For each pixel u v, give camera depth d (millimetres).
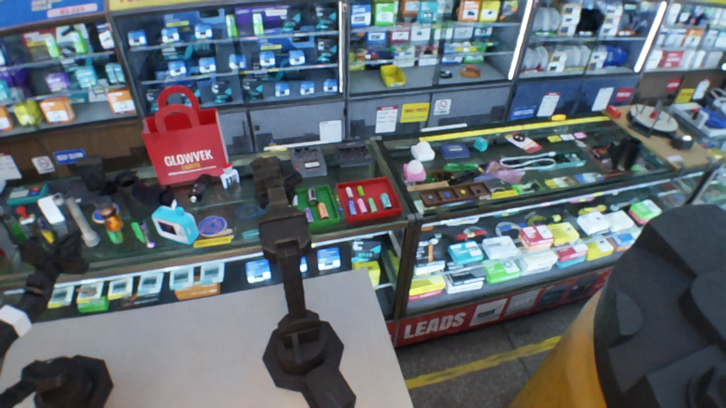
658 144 1673
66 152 2362
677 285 865
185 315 1111
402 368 1865
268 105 2534
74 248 906
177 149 1315
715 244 927
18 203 1245
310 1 2189
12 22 1824
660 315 815
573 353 1010
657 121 1761
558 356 1115
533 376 1368
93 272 1094
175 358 1011
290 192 1162
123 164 2532
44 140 2271
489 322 1970
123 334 1052
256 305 1148
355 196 1368
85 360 975
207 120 1392
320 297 1177
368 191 1390
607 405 789
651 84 3336
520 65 2830
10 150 2255
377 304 1165
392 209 1324
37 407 864
